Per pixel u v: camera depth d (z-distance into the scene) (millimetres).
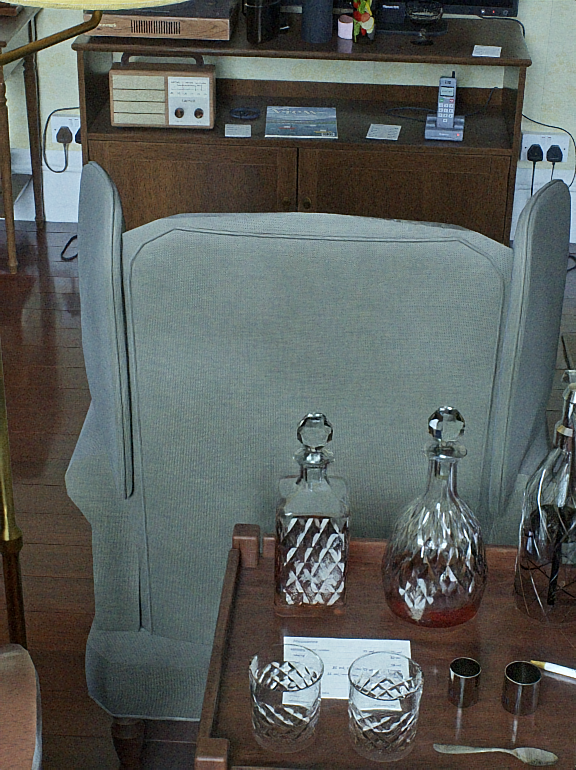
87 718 2583
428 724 1559
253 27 3963
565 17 4346
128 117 4120
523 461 2164
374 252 1845
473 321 1909
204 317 1919
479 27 4227
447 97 4079
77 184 4666
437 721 1563
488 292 1886
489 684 1620
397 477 2063
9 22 4168
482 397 1992
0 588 2925
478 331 1921
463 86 4463
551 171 4566
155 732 2553
